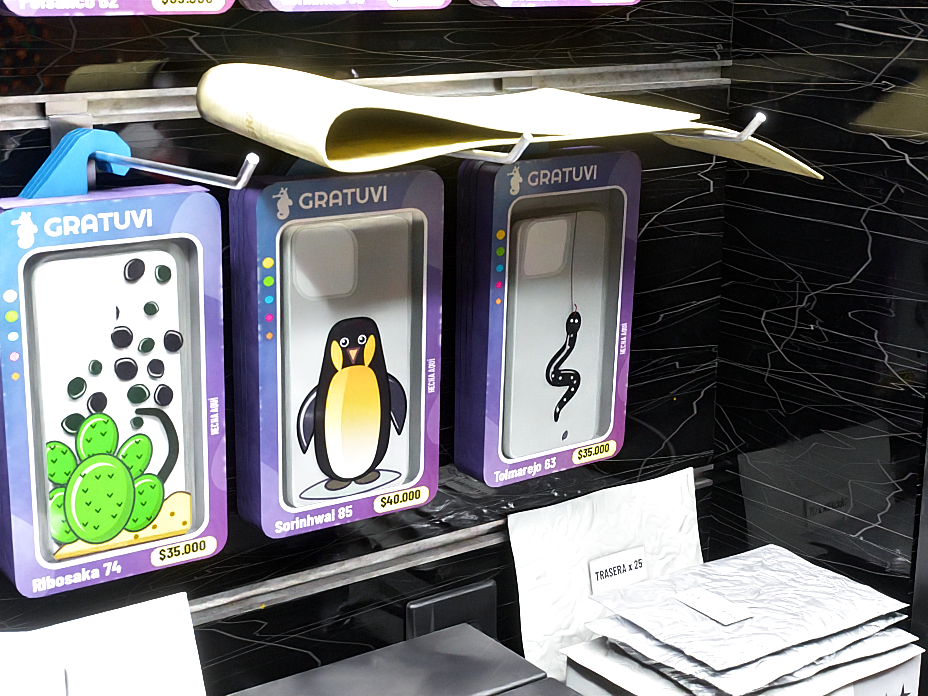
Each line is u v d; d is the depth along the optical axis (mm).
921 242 896
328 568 896
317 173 796
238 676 874
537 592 976
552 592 983
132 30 755
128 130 765
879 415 942
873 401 944
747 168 1005
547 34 908
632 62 952
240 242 787
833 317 962
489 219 853
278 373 797
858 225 934
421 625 941
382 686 777
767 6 969
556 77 931
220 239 754
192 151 788
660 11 957
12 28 720
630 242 922
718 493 1076
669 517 1042
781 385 1008
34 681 703
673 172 993
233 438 839
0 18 715
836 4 923
